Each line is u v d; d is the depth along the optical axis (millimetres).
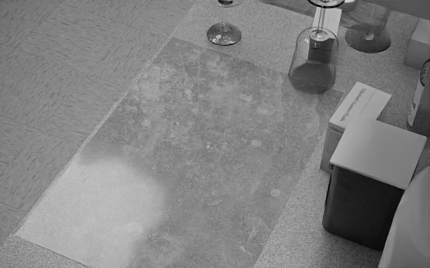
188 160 1345
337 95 1465
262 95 1459
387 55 1547
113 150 1356
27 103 2709
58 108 2697
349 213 1193
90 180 1309
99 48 2915
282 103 1446
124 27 3002
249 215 1269
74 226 1245
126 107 1428
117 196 1288
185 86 1470
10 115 2668
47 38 2945
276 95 1460
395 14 1636
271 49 1550
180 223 1254
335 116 1266
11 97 2727
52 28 2985
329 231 1244
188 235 1239
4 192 2443
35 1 3094
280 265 1207
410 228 745
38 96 2734
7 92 2743
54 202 1276
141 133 1385
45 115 2673
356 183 1142
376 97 1299
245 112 1428
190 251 1218
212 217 1264
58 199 1280
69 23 3008
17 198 2428
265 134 1392
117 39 2953
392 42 1574
